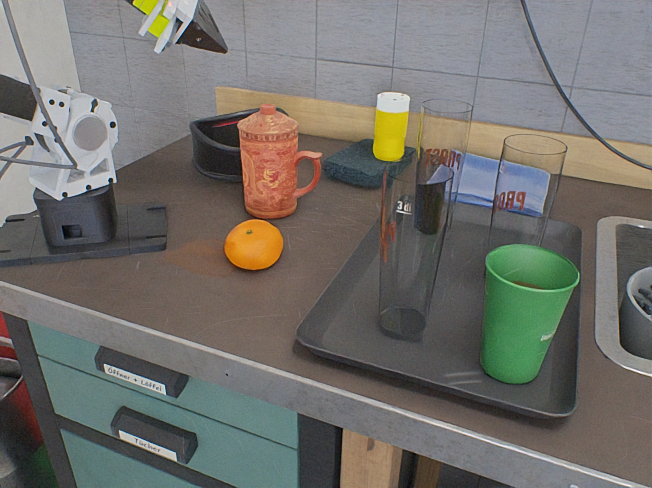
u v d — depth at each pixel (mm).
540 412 465
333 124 1096
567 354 545
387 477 597
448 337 575
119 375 687
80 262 694
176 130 1280
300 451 659
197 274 676
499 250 512
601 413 494
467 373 529
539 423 483
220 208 832
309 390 522
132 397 748
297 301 631
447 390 498
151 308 615
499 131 977
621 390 519
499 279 467
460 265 698
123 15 1197
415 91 1024
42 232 736
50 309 630
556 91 931
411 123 1033
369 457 593
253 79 1143
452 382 518
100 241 717
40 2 1191
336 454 644
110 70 1277
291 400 539
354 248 737
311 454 653
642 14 837
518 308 468
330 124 1099
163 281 661
